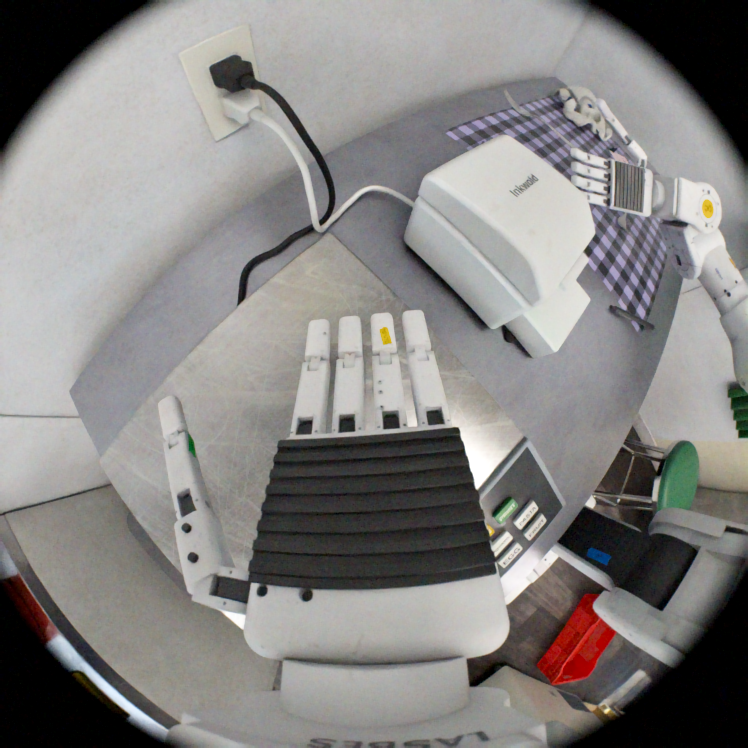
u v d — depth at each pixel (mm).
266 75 185
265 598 62
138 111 129
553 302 267
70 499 404
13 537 197
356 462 99
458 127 358
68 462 358
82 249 184
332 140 342
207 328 284
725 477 696
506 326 303
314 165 324
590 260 341
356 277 240
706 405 721
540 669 937
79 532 369
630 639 204
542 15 225
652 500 619
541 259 189
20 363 177
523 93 407
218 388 218
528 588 1079
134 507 194
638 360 327
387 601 61
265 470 212
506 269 215
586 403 308
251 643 53
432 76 320
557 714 545
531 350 294
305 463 101
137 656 254
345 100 283
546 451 295
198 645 398
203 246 297
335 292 236
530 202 196
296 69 198
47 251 147
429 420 125
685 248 256
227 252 298
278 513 84
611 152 407
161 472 202
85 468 425
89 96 82
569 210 198
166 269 313
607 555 332
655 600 194
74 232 163
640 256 360
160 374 273
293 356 226
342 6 142
